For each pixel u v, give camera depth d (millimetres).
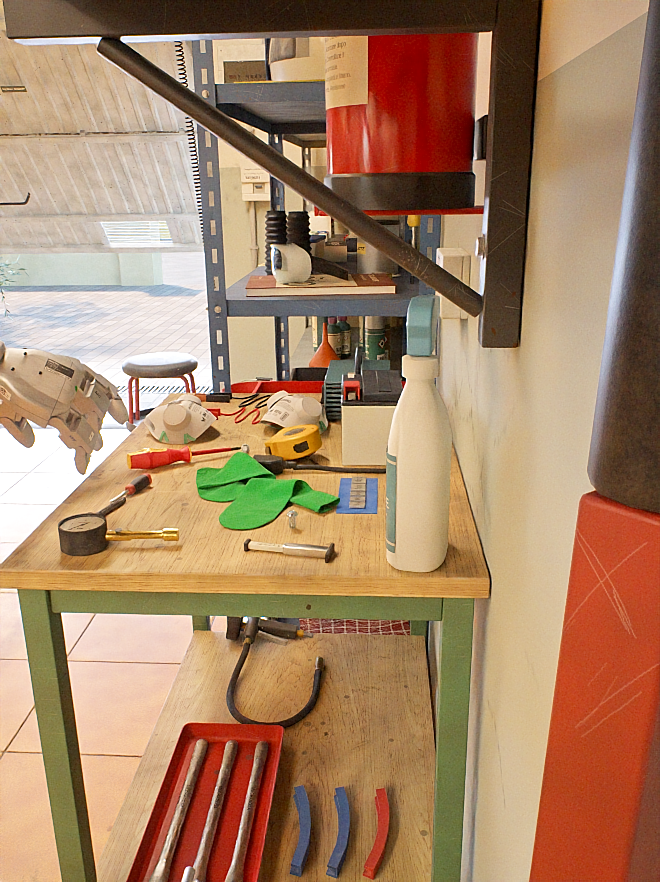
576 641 183
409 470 779
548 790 196
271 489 1013
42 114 3911
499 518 759
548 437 542
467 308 652
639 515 167
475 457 951
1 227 4647
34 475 3279
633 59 364
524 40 580
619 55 386
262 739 1317
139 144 4062
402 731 1340
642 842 185
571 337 479
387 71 704
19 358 859
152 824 1129
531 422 603
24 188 4370
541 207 571
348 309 1513
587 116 445
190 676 1498
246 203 3500
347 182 750
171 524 939
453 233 1261
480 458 904
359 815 1163
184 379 3482
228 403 1453
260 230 3532
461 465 1112
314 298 1527
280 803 1188
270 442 1125
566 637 185
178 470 1116
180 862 1085
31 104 3863
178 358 3506
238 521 937
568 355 486
